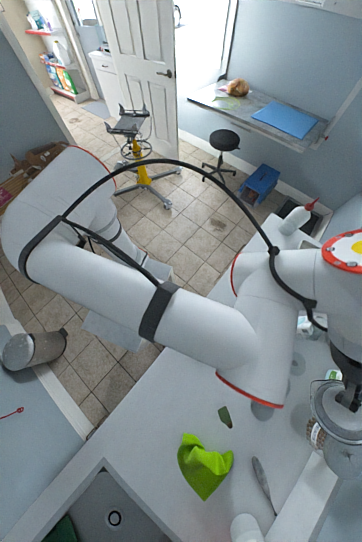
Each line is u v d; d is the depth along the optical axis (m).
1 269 1.598
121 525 0.467
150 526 0.469
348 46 0.855
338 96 1.075
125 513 0.483
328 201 1.697
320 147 1.401
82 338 1.359
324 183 1.598
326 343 0.546
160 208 1.898
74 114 2.783
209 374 0.514
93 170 0.271
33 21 2.091
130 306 0.177
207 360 0.166
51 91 3.141
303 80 1.138
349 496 0.300
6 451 0.644
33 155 1.359
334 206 1.689
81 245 0.290
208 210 1.889
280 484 0.398
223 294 0.615
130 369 1.275
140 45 1.271
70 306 1.464
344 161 1.350
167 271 0.839
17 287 1.526
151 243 1.718
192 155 2.274
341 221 1.400
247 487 0.398
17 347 0.983
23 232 0.210
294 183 1.816
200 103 1.248
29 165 1.390
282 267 0.181
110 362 1.292
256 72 1.290
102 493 0.505
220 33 1.212
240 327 0.168
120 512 0.483
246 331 0.165
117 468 0.415
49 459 0.751
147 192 1.996
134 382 1.240
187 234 1.762
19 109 1.255
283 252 0.196
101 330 0.728
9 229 0.208
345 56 0.898
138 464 0.420
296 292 0.161
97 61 1.840
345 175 1.420
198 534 0.355
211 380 0.507
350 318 0.145
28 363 0.988
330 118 1.204
